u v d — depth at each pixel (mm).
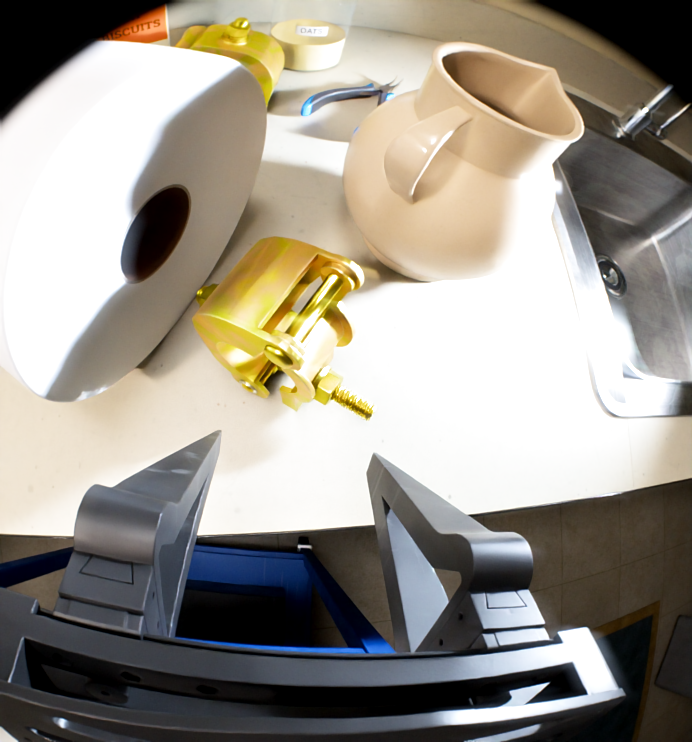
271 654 76
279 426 275
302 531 270
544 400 317
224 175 196
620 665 1319
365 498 280
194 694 68
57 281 126
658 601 1387
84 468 245
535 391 316
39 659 60
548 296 332
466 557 101
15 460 234
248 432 271
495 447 303
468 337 309
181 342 268
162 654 66
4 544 963
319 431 280
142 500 84
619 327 546
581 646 90
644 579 1384
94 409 251
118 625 66
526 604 98
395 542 143
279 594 844
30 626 58
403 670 77
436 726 55
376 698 76
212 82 123
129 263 195
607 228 577
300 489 273
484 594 99
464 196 193
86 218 120
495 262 234
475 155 173
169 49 102
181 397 264
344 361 288
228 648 74
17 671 50
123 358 221
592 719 81
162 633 94
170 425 261
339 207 303
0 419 234
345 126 317
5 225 88
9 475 231
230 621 795
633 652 1338
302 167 302
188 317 271
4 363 130
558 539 1314
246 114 166
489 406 306
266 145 299
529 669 82
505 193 191
